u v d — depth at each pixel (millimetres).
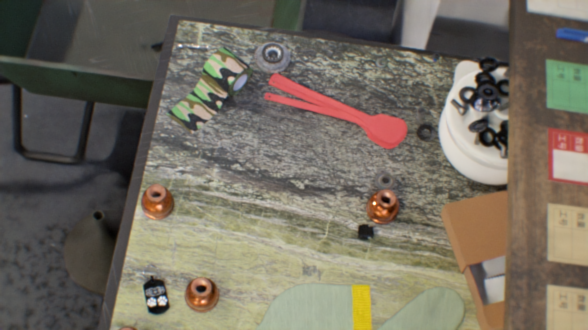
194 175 1268
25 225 2077
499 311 1168
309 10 2403
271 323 1175
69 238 2032
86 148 2177
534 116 924
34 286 2012
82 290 2015
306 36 1390
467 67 1263
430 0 1653
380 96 1345
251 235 1232
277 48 1356
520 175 892
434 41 1638
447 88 1359
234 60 1297
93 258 1962
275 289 1199
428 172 1293
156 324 1167
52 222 2085
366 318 1186
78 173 2146
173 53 1357
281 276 1208
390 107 1338
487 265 1228
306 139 1305
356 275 1215
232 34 1379
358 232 1234
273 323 1175
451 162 1261
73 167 2152
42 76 1782
